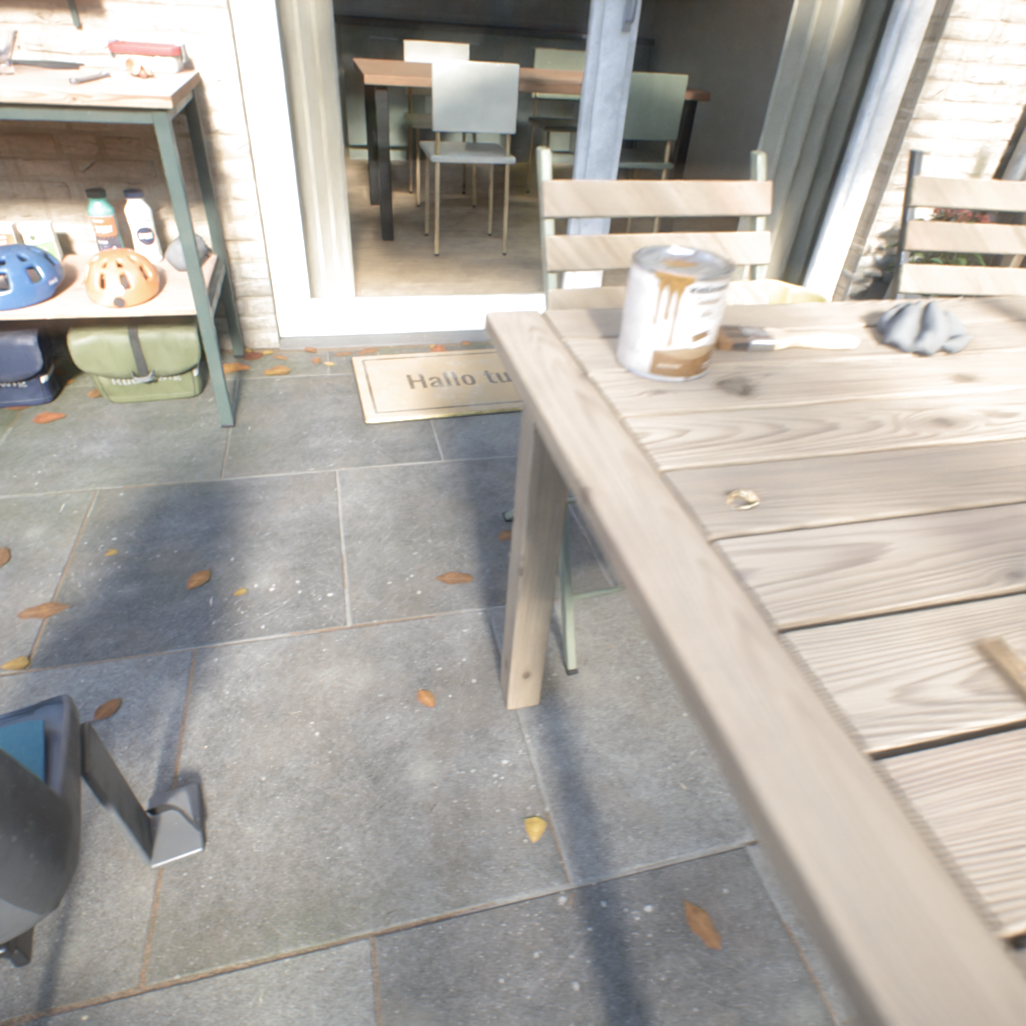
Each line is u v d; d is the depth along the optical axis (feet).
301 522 5.529
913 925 1.039
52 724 2.776
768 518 1.870
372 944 3.125
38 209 6.725
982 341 3.079
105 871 3.296
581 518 5.820
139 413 6.729
